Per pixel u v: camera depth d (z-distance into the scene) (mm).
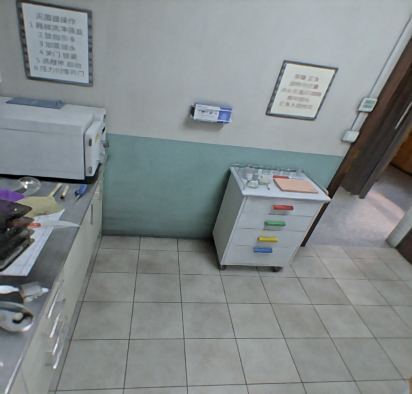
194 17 1768
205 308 2135
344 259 2886
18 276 1109
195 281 2355
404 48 1973
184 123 2149
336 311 2283
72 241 1327
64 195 1629
